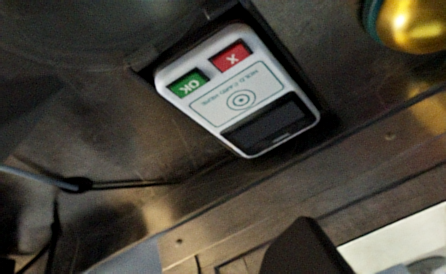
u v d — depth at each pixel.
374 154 0.322
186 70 0.252
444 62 0.325
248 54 0.249
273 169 0.357
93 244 0.432
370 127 0.337
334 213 0.333
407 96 0.326
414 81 0.330
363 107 0.342
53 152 0.332
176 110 0.302
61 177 0.358
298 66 0.297
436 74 0.323
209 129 0.302
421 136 0.310
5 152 0.053
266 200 0.353
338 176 0.328
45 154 0.332
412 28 0.267
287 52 0.284
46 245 0.438
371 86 0.349
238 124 0.303
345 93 0.360
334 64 0.331
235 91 0.276
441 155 0.296
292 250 0.072
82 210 0.405
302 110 0.307
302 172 0.348
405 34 0.273
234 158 0.389
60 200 0.383
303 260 0.068
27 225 0.402
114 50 0.271
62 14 0.245
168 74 0.254
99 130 0.325
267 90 0.283
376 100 0.339
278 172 0.367
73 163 0.348
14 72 0.267
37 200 0.375
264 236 0.336
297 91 0.292
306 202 0.334
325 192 0.330
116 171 0.370
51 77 0.058
